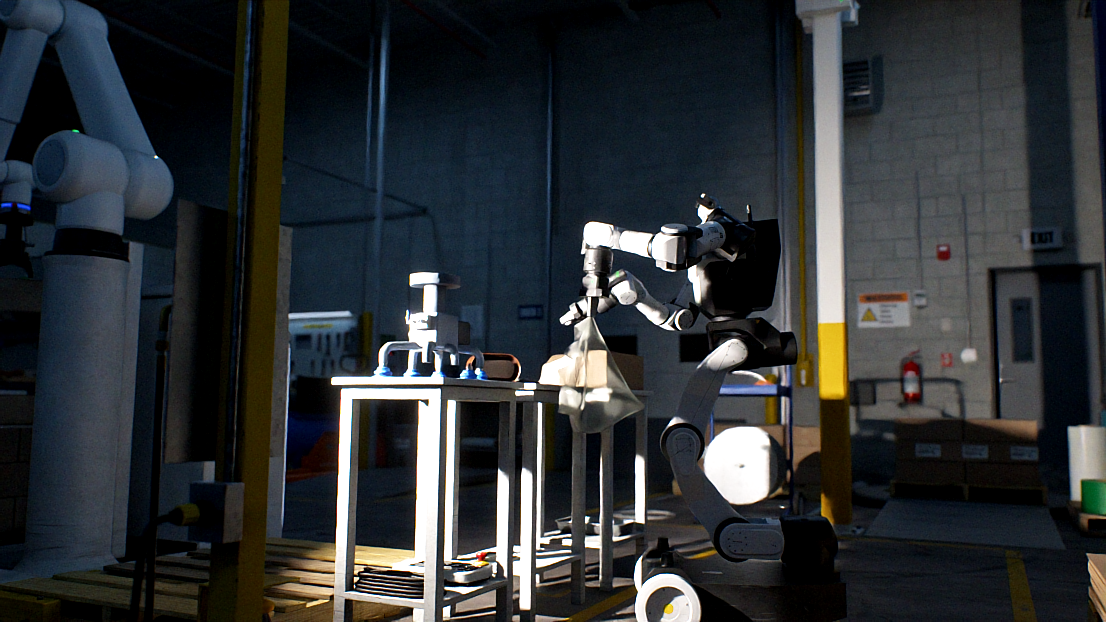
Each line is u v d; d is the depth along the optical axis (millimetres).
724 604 2762
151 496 1856
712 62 10131
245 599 1870
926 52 9141
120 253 3754
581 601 3246
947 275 8850
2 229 10724
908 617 3103
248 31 1955
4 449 3973
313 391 9365
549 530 5187
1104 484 5228
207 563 3265
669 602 2735
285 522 5388
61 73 13286
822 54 5471
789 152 9656
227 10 11071
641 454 3896
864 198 9266
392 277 11763
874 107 9153
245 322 1911
